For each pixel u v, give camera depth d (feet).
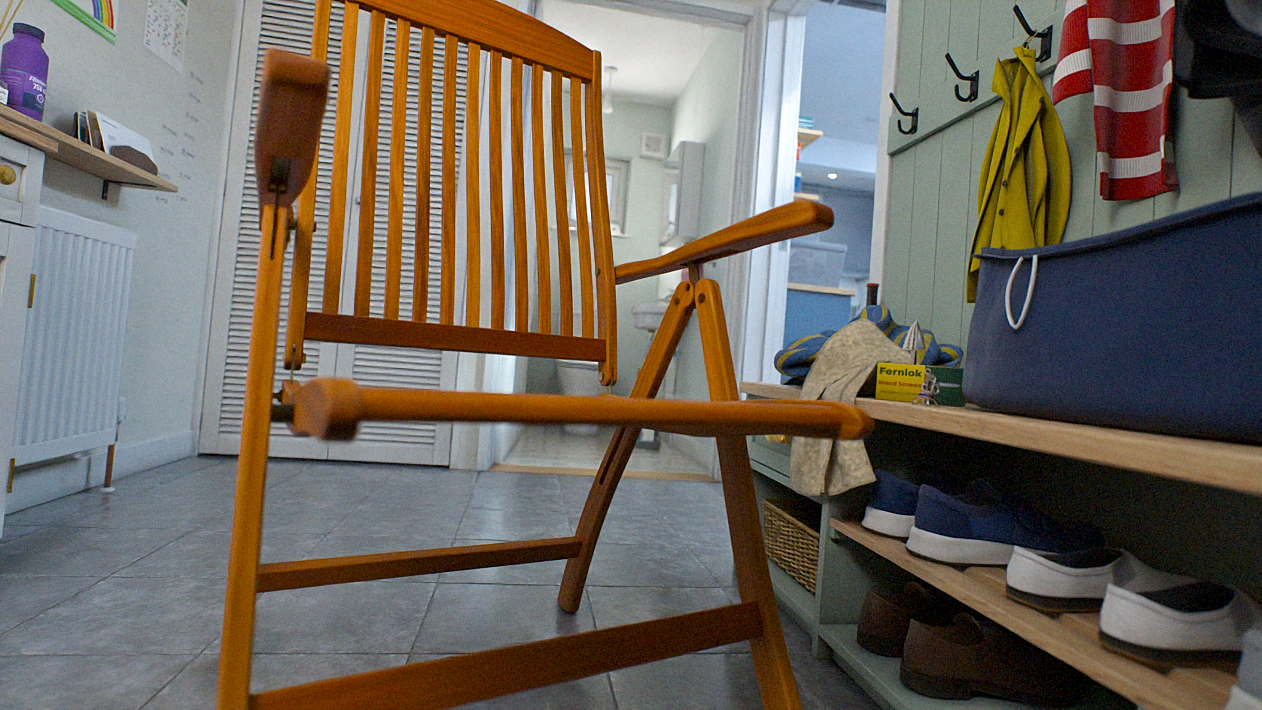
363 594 3.859
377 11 3.210
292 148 1.811
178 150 6.731
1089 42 2.943
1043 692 2.781
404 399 1.323
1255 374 1.754
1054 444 1.973
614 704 2.876
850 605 3.524
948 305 4.351
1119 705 2.835
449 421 1.368
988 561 2.748
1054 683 2.799
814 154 15.747
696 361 10.799
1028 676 2.789
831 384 3.480
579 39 11.862
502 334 3.117
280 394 2.471
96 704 2.551
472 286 3.094
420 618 3.591
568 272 3.420
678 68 12.747
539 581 4.334
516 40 3.605
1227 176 2.645
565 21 11.244
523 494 6.926
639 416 1.628
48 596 3.487
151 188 5.833
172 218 6.732
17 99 4.272
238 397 7.641
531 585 4.249
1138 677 1.784
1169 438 1.826
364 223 2.883
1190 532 2.686
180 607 3.475
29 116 4.327
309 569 2.951
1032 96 3.464
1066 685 2.811
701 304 2.954
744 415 1.825
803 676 3.268
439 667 1.806
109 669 2.811
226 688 1.511
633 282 14.548
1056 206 3.430
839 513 3.520
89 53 5.310
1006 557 2.756
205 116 7.205
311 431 1.366
